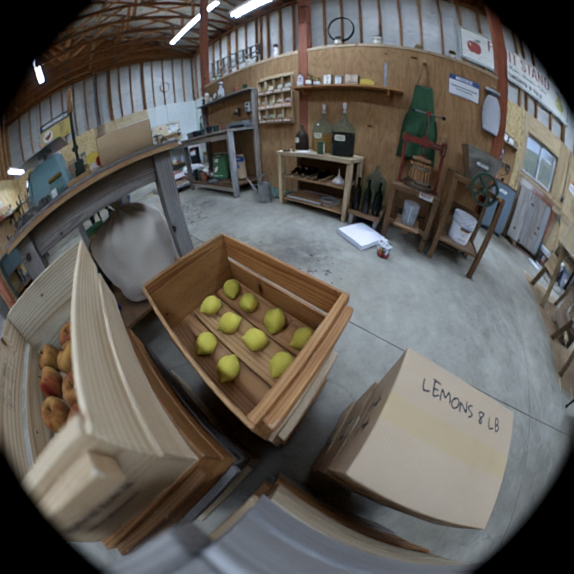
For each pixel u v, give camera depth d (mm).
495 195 756
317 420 662
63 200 276
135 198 3501
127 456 80
